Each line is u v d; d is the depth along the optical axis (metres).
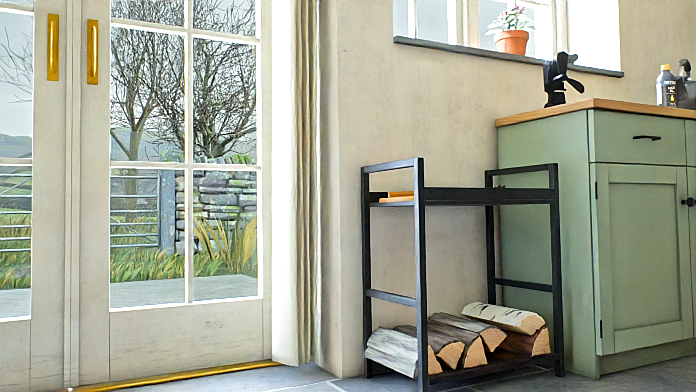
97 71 1.619
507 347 1.667
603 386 1.522
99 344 1.590
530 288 1.711
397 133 1.767
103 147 1.619
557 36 2.531
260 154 1.853
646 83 2.378
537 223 1.780
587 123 1.620
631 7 2.354
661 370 1.665
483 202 1.503
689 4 2.555
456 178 1.870
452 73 1.883
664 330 1.710
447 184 1.851
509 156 1.892
